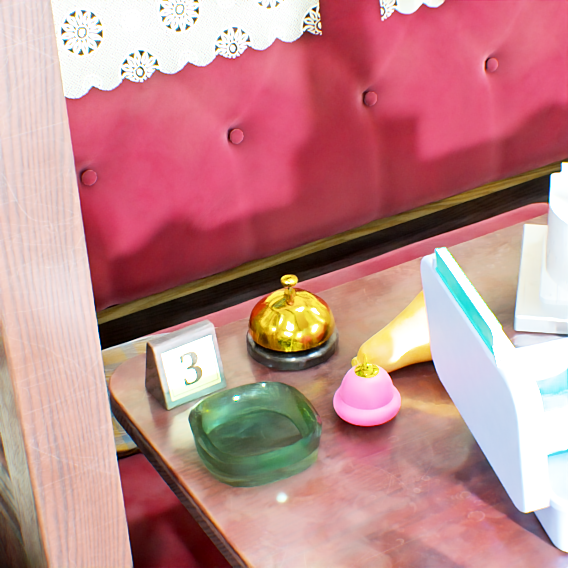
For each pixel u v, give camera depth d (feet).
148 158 5.151
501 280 4.210
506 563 3.143
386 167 5.728
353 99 5.524
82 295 3.063
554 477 3.377
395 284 4.219
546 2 5.833
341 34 5.383
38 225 2.919
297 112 5.399
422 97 5.677
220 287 6.002
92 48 4.894
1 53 2.690
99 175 5.147
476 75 5.786
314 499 3.371
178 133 5.173
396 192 5.801
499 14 5.730
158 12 4.950
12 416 3.195
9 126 2.774
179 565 4.286
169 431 3.635
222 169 5.333
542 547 3.182
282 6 5.236
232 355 3.929
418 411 3.659
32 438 3.179
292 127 5.414
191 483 3.446
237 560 3.248
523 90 5.939
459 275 3.072
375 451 3.521
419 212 6.465
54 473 3.262
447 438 3.553
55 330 3.070
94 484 3.343
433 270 3.241
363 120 5.590
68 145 2.867
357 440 3.564
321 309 3.862
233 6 5.090
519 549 3.181
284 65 5.314
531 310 3.954
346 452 3.524
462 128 5.848
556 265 4.009
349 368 3.845
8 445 3.355
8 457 3.406
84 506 3.360
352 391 3.552
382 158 5.705
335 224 5.719
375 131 5.642
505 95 5.911
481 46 5.760
